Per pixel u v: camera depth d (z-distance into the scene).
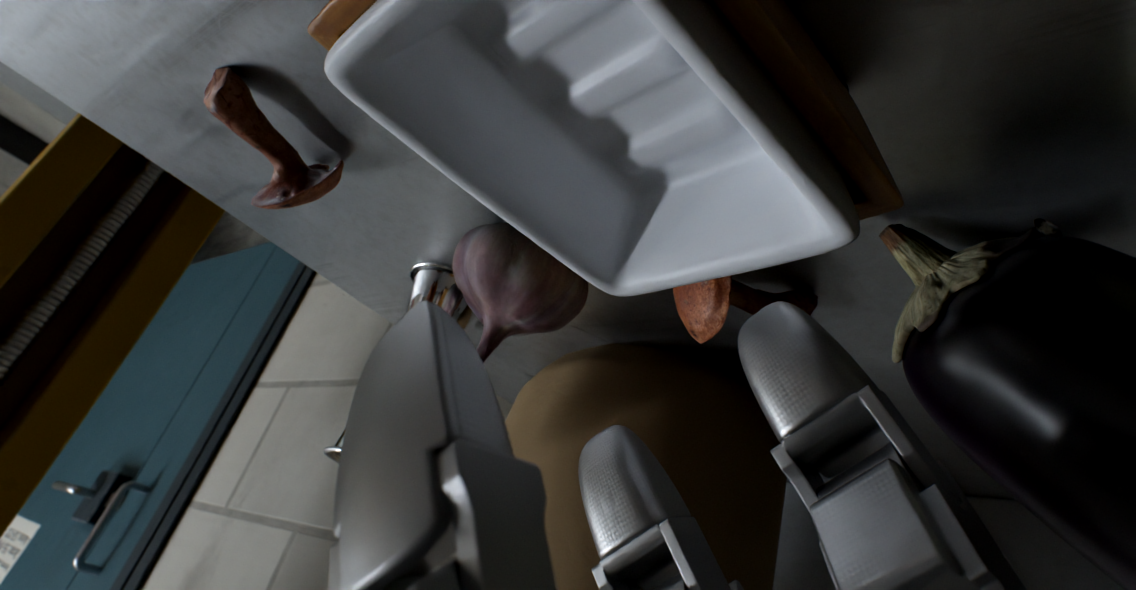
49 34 0.259
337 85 0.161
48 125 2.234
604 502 0.170
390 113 0.167
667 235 0.200
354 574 0.077
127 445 1.604
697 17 0.124
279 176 0.263
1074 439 0.158
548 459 0.326
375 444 0.087
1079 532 0.164
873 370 0.313
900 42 0.167
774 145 0.140
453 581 0.064
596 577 0.167
